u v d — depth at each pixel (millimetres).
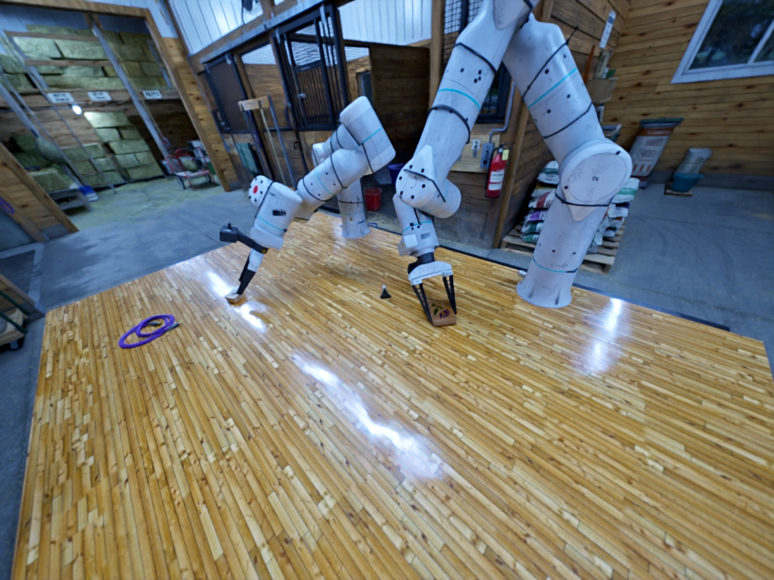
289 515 413
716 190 3667
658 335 639
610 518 378
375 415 535
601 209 580
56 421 588
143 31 8091
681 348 603
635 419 486
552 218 643
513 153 2254
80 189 6529
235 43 3695
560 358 609
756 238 2550
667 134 3577
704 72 3338
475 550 364
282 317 823
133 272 3124
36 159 6805
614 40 3487
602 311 723
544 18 1728
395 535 383
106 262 3439
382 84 4746
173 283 1064
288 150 4363
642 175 3923
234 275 1075
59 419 591
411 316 774
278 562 371
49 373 711
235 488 450
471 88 503
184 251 3517
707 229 2780
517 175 2435
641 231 2870
